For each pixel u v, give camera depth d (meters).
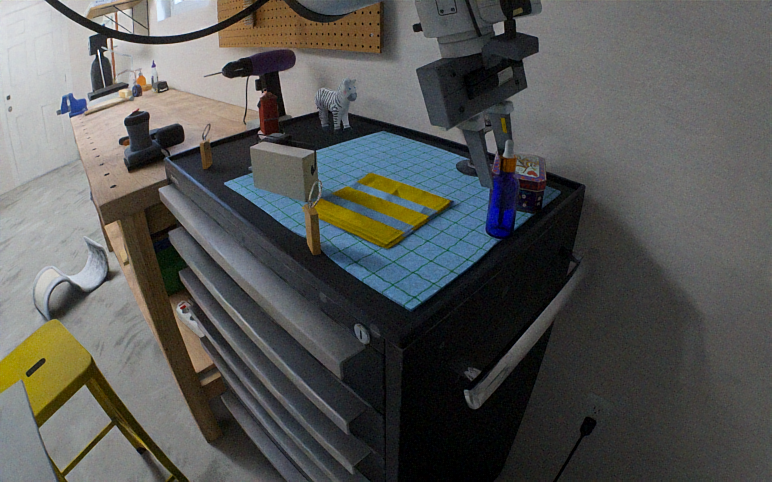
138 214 0.854
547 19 0.600
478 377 0.406
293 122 0.975
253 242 0.518
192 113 1.408
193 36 0.246
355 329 0.395
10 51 2.780
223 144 0.846
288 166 0.575
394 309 0.398
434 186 0.637
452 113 0.407
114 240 1.898
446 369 0.446
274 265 0.493
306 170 0.569
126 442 1.157
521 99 0.695
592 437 0.804
